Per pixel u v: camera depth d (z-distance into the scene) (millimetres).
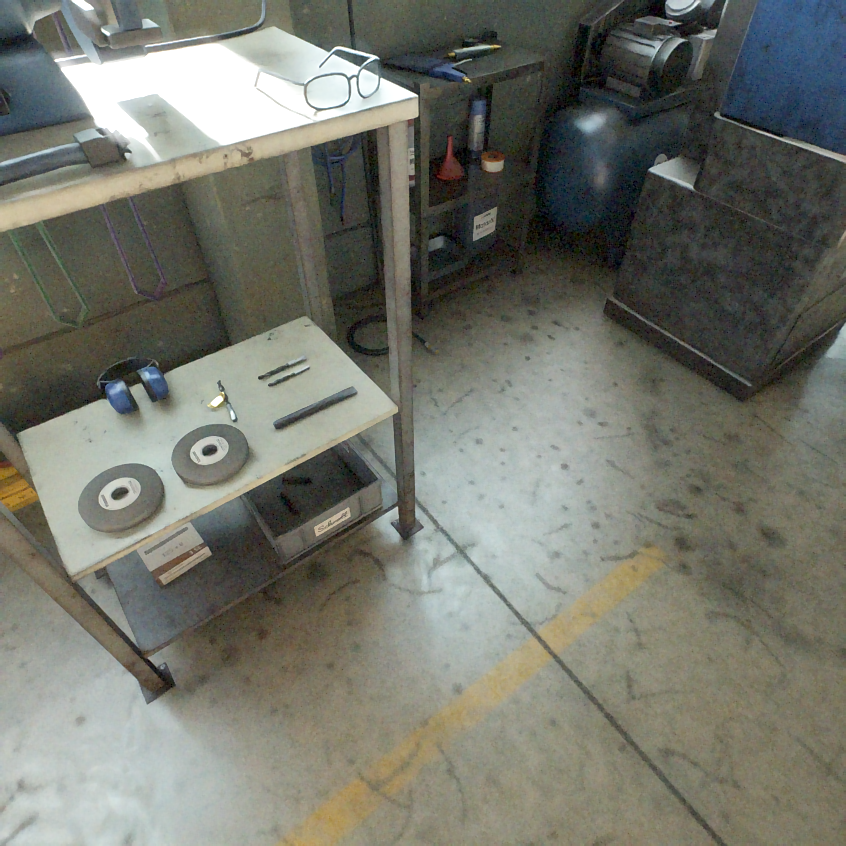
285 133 750
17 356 1807
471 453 1873
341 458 1644
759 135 1597
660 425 1959
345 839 1181
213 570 1413
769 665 1420
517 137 2526
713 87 1817
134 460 1183
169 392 1318
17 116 721
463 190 2123
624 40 2180
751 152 1634
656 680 1395
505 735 1312
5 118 715
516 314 2374
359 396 1311
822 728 1324
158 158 687
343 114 784
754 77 1543
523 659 1428
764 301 1816
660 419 1978
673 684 1389
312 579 1571
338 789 1240
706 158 1744
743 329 1916
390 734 1313
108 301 1876
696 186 1808
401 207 952
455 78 1786
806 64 1438
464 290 2488
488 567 1597
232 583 1390
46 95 726
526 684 1388
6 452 1215
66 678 1394
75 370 1947
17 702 1357
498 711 1347
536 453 1874
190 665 1416
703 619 1498
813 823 1202
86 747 1293
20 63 694
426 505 1736
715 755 1286
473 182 2167
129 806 1218
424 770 1265
